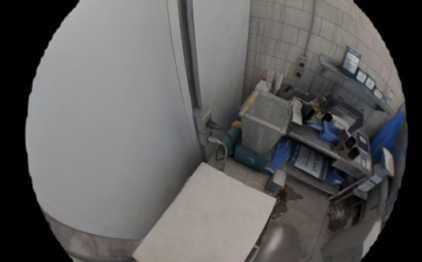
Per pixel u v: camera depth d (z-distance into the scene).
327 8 0.617
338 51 0.871
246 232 0.702
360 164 0.896
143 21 0.406
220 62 1.087
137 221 0.914
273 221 1.449
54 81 0.202
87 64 0.306
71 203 0.358
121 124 0.558
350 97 1.079
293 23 0.964
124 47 0.407
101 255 0.981
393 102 0.583
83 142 0.401
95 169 0.487
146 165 0.823
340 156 0.974
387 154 0.728
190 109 1.017
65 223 0.291
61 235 0.778
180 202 0.819
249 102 0.806
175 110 0.874
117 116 0.523
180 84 0.810
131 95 0.548
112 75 0.423
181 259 0.597
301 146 1.722
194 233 0.703
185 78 0.822
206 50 0.862
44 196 0.182
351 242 0.639
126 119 0.574
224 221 0.749
